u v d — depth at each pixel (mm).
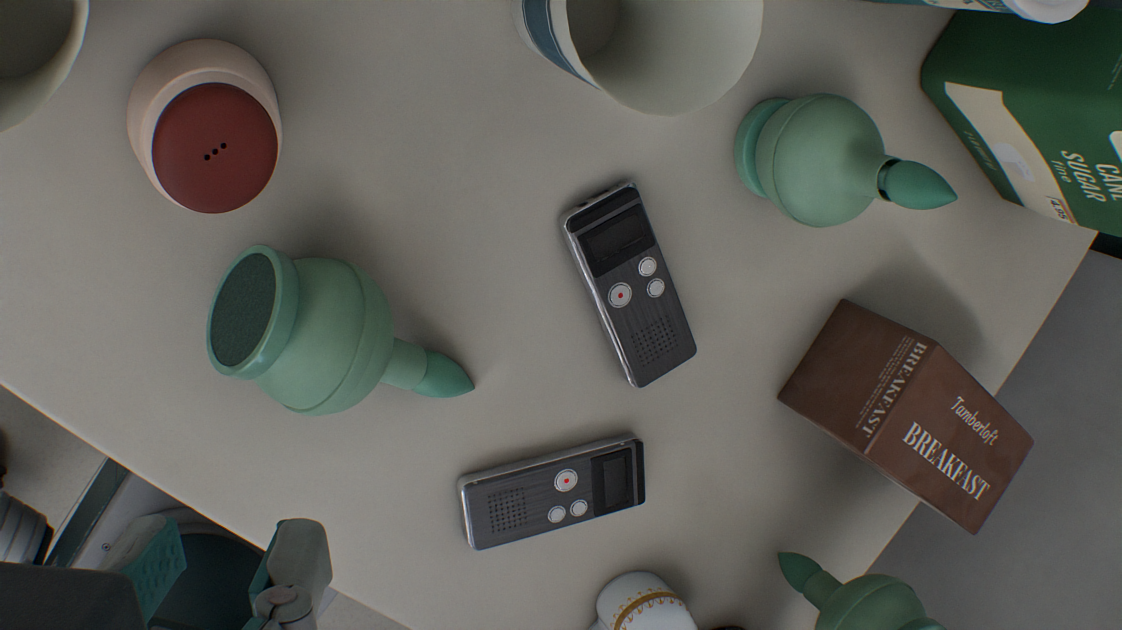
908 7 478
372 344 355
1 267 345
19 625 124
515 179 422
